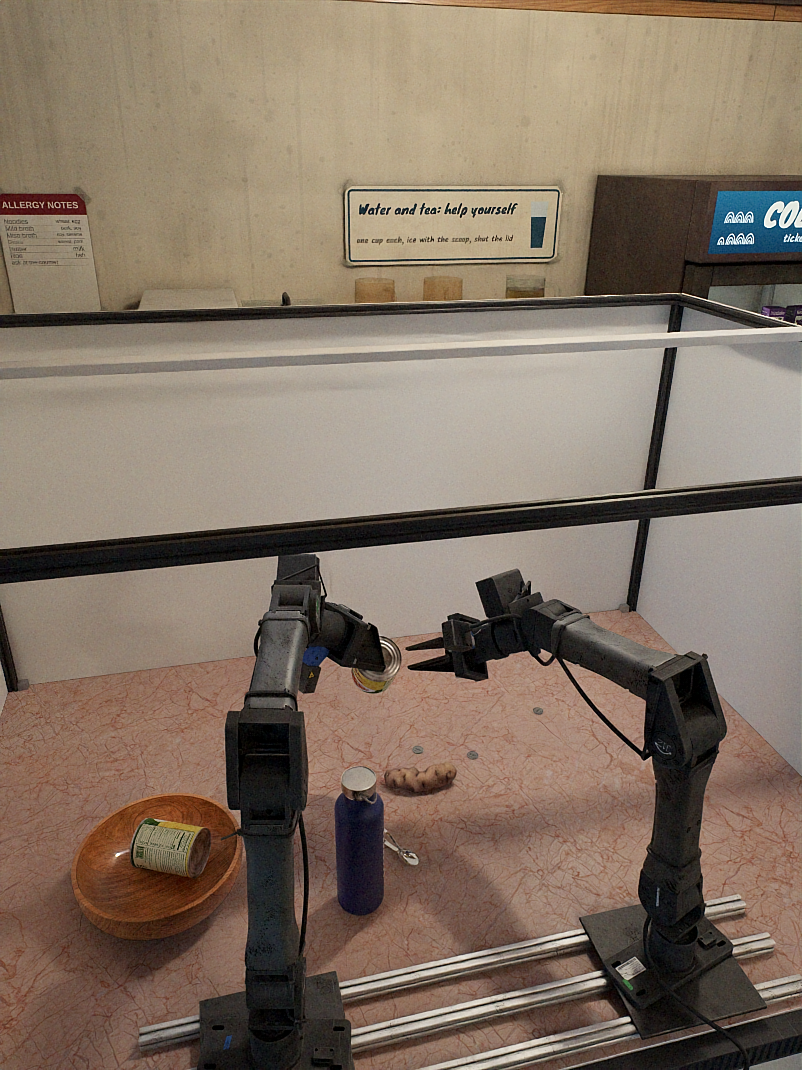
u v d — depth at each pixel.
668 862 1.065
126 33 1.890
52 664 1.762
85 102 1.928
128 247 2.079
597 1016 1.101
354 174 2.129
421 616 1.946
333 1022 1.052
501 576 1.229
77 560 0.597
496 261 2.301
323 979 1.117
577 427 1.834
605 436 1.861
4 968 1.158
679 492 0.720
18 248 2.020
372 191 2.147
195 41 1.927
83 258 2.063
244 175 2.070
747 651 1.651
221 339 1.561
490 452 1.806
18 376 1.043
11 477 1.574
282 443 1.679
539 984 1.142
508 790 1.488
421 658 1.875
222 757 1.562
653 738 1.010
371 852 1.178
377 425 1.713
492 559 1.927
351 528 0.641
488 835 1.389
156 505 1.669
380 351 1.146
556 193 2.260
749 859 1.349
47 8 1.838
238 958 1.174
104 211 2.032
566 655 1.127
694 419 1.752
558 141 2.212
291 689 0.954
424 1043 1.065
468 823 1.414
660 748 1.005
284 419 1.658
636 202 2.055
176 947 1.190
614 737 1.627
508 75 2.114
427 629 1.967
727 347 1.621
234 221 2.110
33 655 1.742
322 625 1.178
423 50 2.045
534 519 0.685
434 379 1.702
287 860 0.939
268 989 0.964
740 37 2.208
